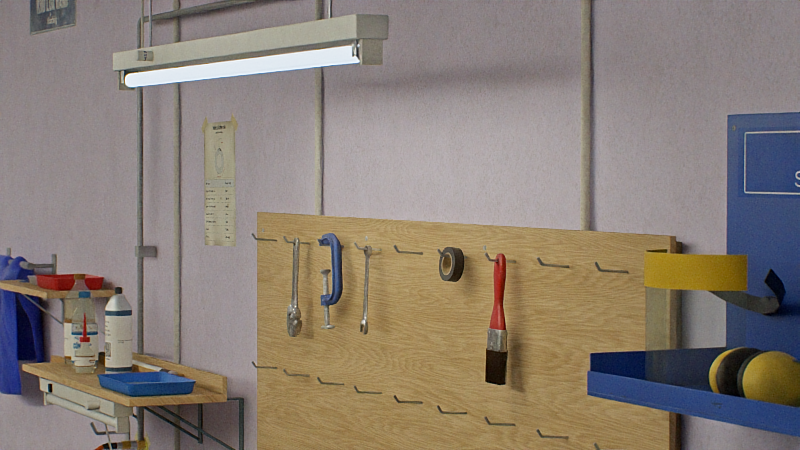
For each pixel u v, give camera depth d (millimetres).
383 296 3972
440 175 3824
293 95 4464
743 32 2944
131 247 5496
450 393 3717
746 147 2931
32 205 6383
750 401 2529
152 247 5302
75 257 5968
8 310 6210
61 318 6106
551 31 3443
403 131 3966
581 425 3298
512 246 3500
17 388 6196
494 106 3629
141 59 3989
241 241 4757
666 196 3131
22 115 6478
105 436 5724
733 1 2965
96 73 5764
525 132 3528
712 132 3017
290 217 4393
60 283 5563
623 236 3176
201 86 4990
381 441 3988
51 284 5595
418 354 3835
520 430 3481
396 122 3994
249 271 4713
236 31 4772
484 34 3660
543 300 3405
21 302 6192
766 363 2578
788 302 2845
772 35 2881
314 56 3314
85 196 5872
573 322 3317
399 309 3908
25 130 6447
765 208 2892
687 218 3079
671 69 3114
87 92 5844
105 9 5682
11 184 6607
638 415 3142
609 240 3214
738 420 2554
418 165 3908
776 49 2873
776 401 2578
